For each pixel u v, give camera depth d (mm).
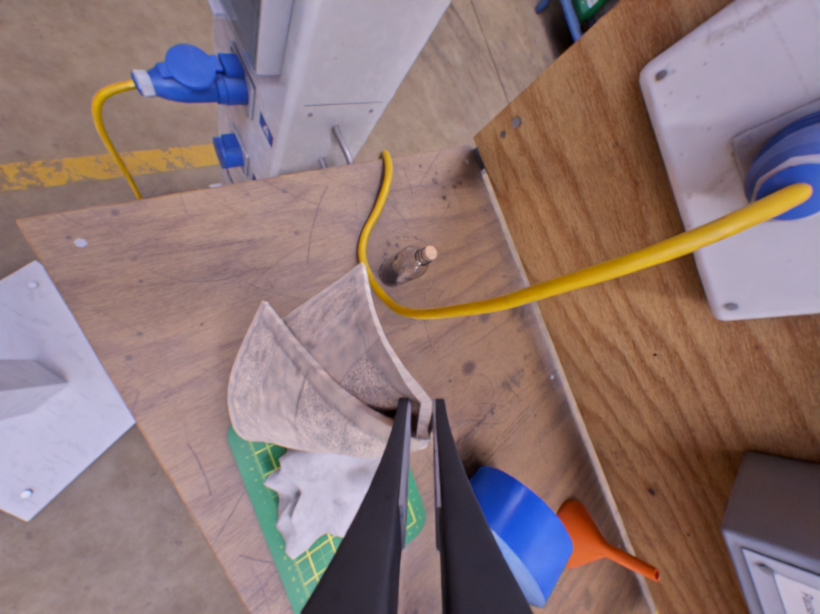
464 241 501
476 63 1900
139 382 274
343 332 164
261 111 527
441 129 1680
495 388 498
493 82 1966
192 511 283
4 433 764
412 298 435
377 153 1446
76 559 809
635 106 342
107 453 862
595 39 344
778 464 361
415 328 432
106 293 270
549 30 2411
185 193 309
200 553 941
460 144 1743
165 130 1022
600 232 421
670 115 289
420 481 408
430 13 396
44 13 902
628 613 614
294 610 313
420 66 1653
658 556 571
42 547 782
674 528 521
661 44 308
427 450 419
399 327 419
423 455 415
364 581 58
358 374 142
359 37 384
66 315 843
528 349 552
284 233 354
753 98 250
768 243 275
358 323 158
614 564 609
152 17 1041
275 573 311
